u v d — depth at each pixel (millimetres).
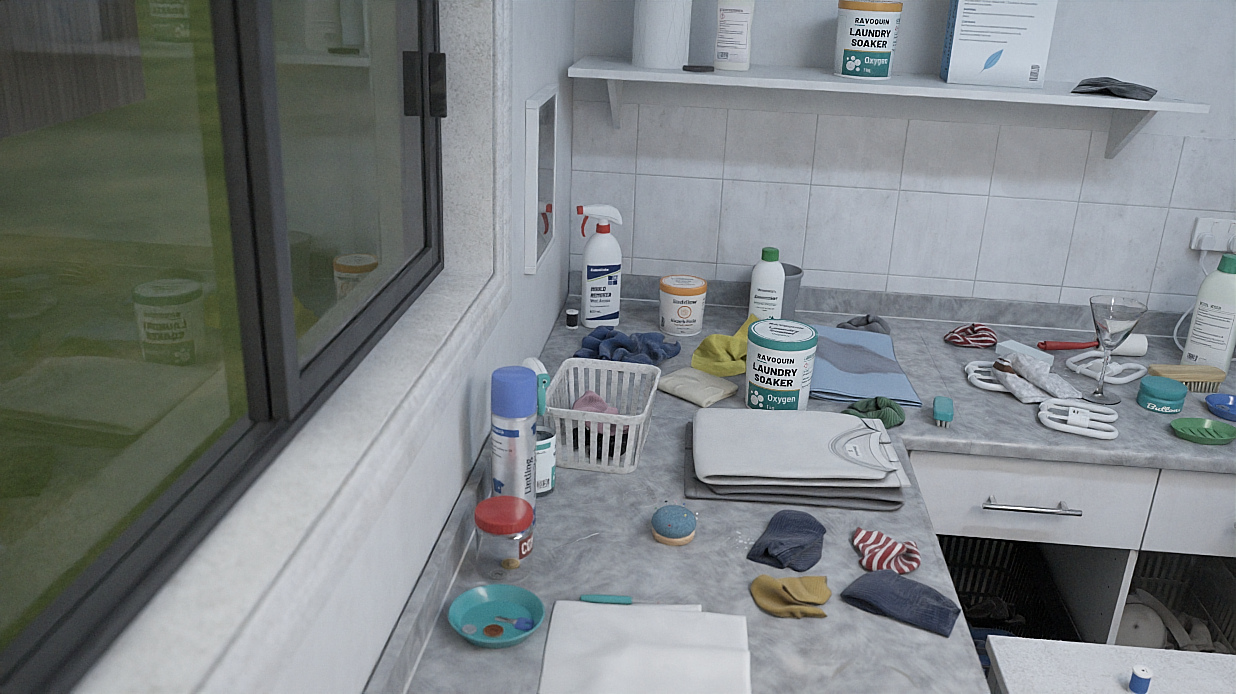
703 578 1412
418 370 1229
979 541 2652
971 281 2418
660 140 2370
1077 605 2192
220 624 766
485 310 1513
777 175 2373
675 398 1967
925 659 1266
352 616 1042
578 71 2080
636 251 2469
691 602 1359
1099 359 2186
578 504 1584
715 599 1367
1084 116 2266
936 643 1297
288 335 1030
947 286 2428
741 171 2378
